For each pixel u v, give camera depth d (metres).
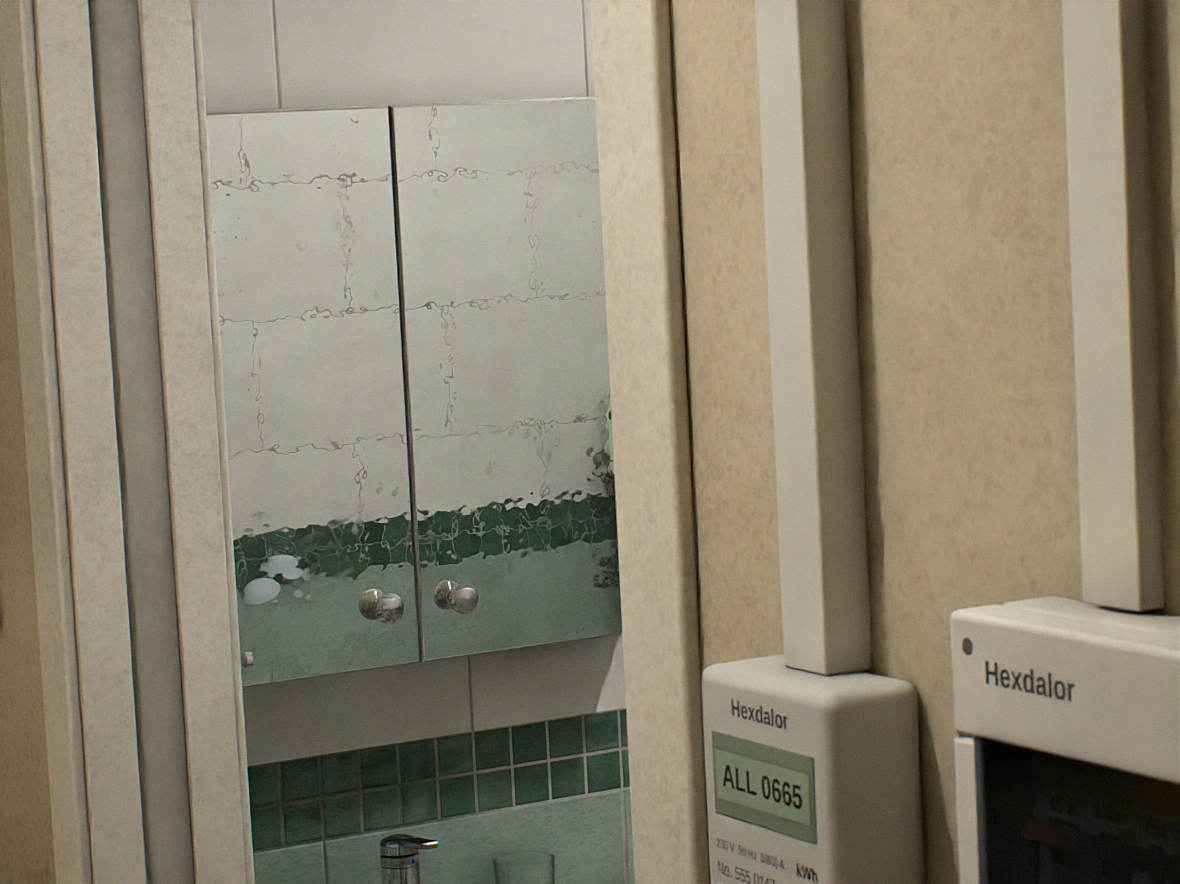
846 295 1.491
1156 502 1.302
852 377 1.496
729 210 1.595
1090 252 1.307
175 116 2.602
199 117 2.622
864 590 1.507
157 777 2.653
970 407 1.421
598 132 1.685
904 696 1.472
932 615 1.465
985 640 1.324
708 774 1.555
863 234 1.486
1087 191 1.305
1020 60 1.363
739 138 1.579
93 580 2.591
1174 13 1.268
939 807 1.474
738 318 1.597
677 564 1.653
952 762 1.461
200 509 2.636
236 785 2.669
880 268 1.476
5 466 2.728
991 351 1.403
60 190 2.555
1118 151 1.284
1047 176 1.354
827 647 1.498
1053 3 1.338
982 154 1.395
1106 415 1.307
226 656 2.657
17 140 2.574
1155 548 1.303
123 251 2.607
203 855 2.657
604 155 1.681
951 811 1.466
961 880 1.357
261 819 3.390
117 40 2.593
